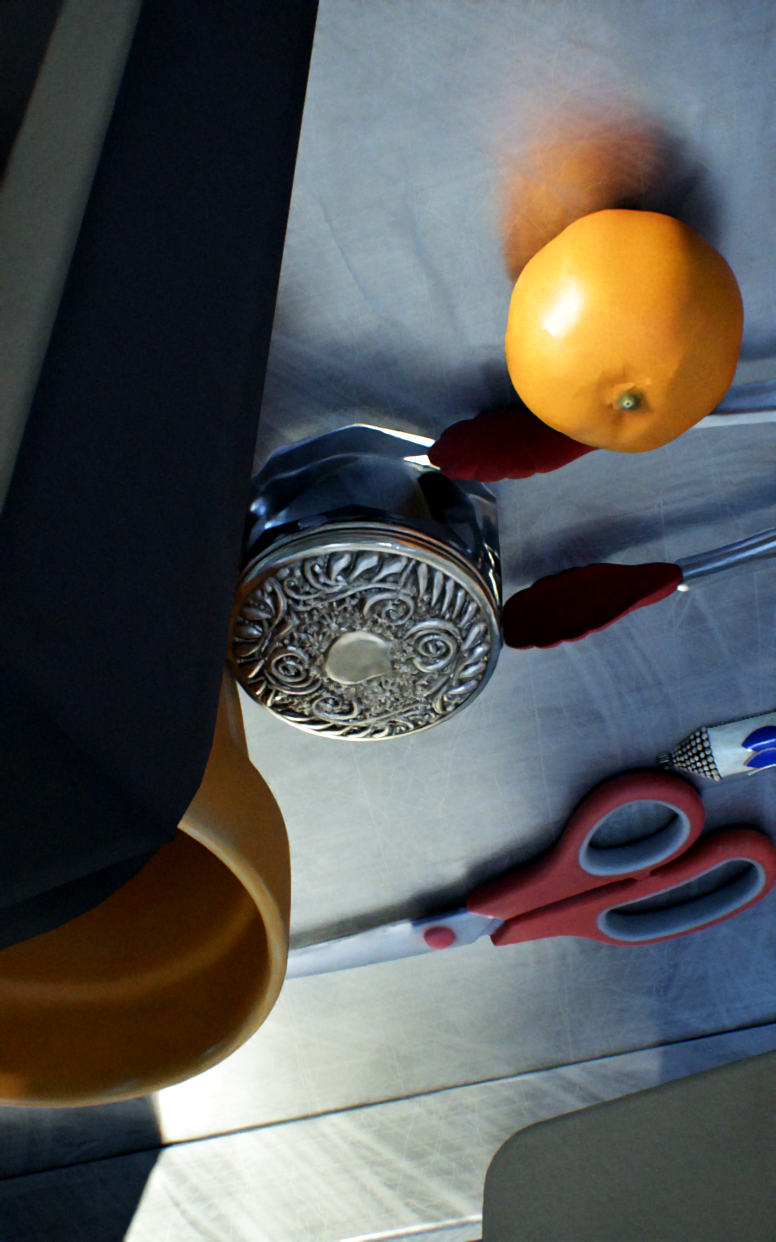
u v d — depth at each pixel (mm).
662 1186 99
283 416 563
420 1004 746
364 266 529
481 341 545
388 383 555
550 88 494
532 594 600
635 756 654
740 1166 97
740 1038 749
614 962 728
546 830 679
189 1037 560
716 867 674
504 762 657
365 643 547
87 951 589
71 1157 818
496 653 558
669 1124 101
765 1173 96
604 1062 763
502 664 627
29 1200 815
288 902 524
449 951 724
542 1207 102
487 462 541
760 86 493
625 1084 753
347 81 493
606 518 587
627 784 652
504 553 596
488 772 660
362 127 502
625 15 481
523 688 634
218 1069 775
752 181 511
